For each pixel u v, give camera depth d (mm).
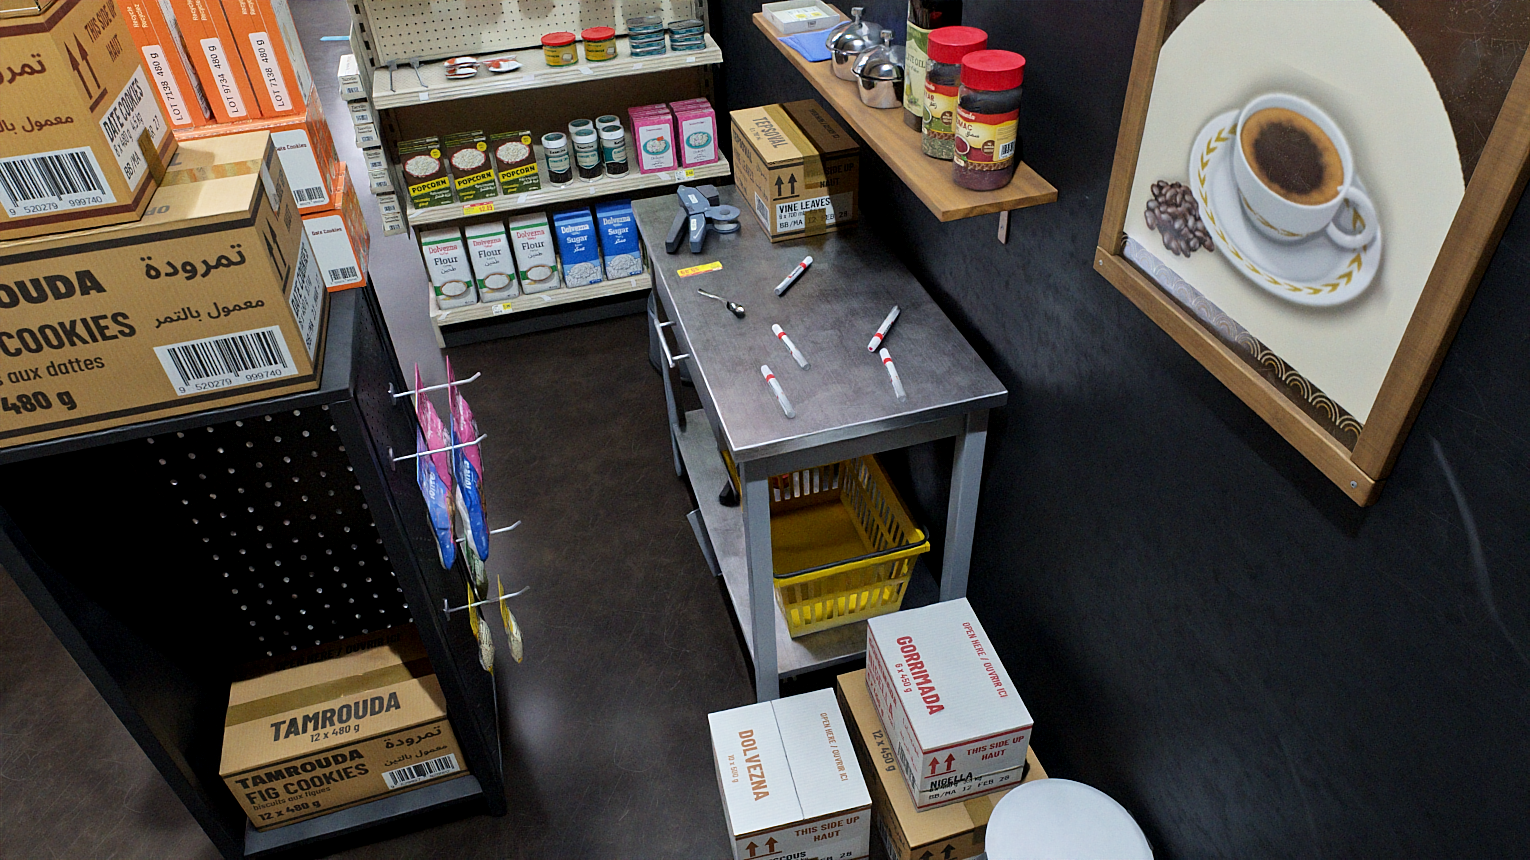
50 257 1128
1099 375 1415
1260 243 1039
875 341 1775
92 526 1595
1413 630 956
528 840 1951
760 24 2094
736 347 1802
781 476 2302
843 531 2292
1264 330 1060
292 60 1364
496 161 3014
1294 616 1117
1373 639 1008
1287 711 1164
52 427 1250
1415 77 824
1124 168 1225
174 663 1785
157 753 1627
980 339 1781
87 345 1199
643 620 2375
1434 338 846
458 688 1730
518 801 2018
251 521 1941
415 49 2958
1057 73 1359
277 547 1995
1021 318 1611
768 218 2085
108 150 1090
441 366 3255
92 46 1101
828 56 1887
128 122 1159
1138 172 1217
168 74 1315
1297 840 1195
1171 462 1287
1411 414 894
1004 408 1743
